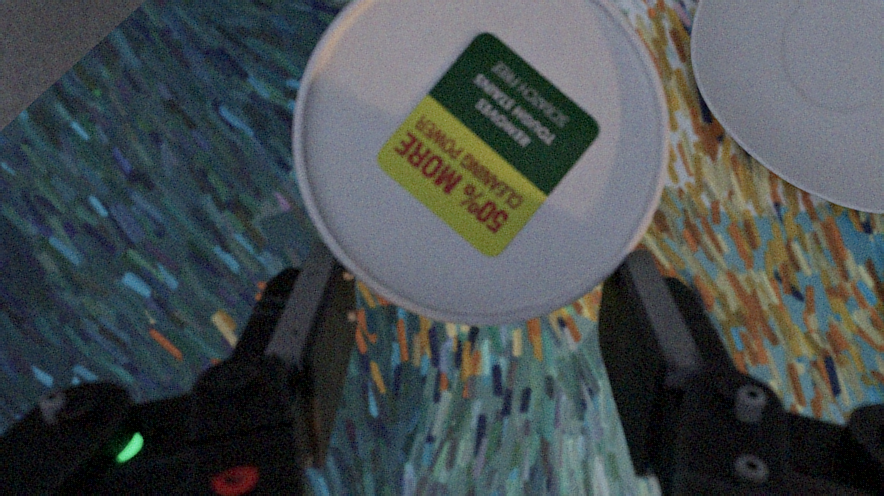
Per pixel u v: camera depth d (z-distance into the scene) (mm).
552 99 119
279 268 294
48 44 1062
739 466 74
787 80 290
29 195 294
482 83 119
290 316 103
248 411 83
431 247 119
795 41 292
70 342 293
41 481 73
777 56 290
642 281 113
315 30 296
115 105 295
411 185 119
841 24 292
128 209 294
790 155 286
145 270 294
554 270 119
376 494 293
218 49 295
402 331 295
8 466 75
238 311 294
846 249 297
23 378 292
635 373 105
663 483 95
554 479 294
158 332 293
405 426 294
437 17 120
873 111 290
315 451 103
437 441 294
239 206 295
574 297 117
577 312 295
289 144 295
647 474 103
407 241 119
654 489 295
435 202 119
